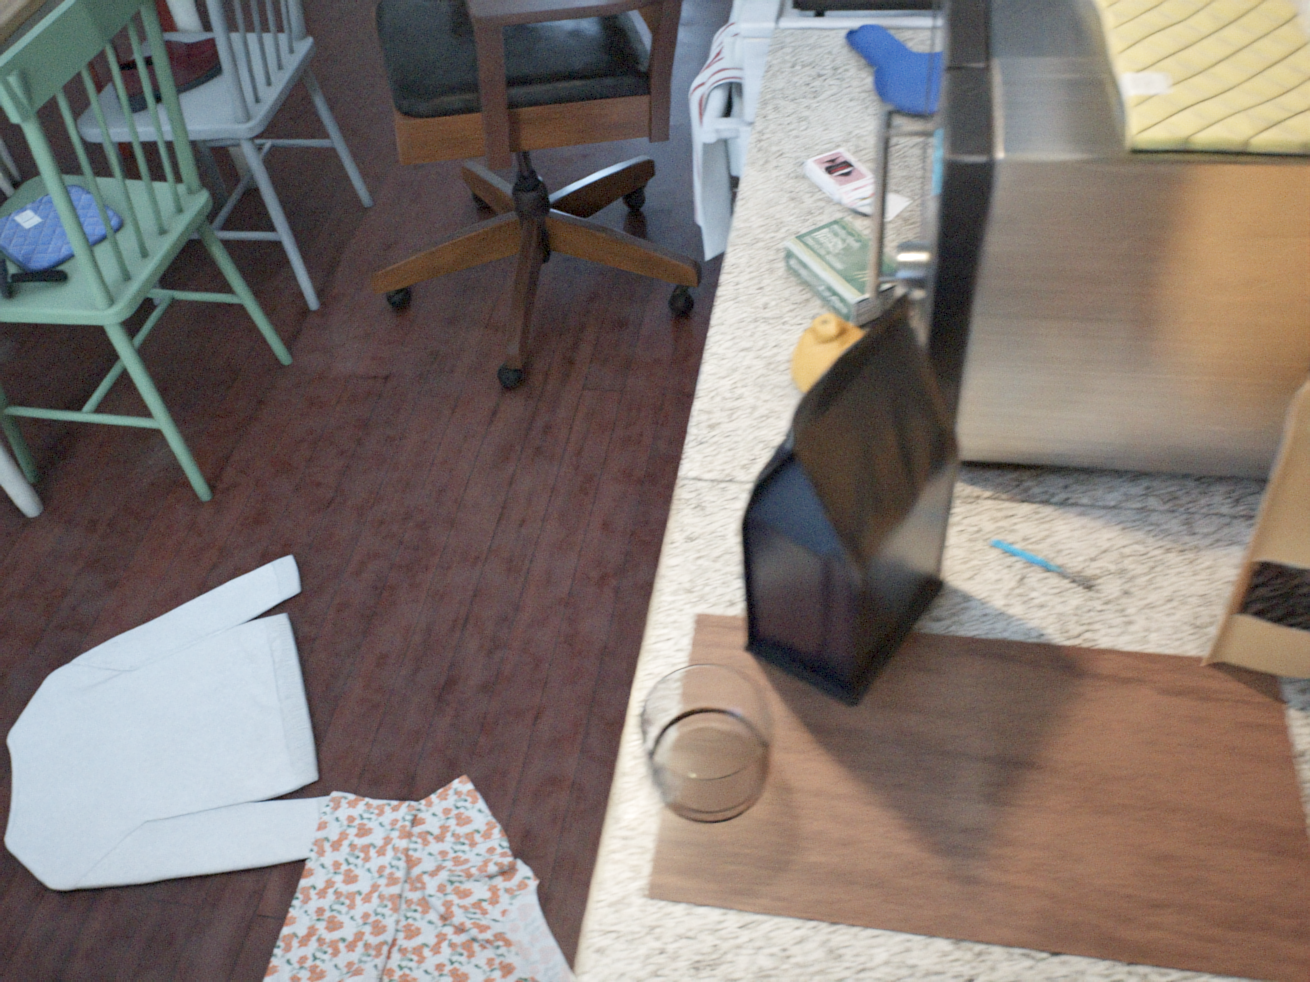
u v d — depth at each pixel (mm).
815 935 721
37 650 2094
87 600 2160
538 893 1710
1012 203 769
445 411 2407
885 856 749
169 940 1715
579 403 2386
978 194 769
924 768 787
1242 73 773
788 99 1358
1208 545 887
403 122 2076
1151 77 771
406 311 2636
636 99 2152
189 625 2082
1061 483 941
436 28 2210
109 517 2296
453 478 2279
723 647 865
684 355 2453
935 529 824
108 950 1714
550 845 1758
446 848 1766
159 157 3176
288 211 2946
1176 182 738
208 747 1897
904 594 826
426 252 2530
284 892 1748
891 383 737
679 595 902
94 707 1972
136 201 2207
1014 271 807
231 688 1973
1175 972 688
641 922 737
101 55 3608
